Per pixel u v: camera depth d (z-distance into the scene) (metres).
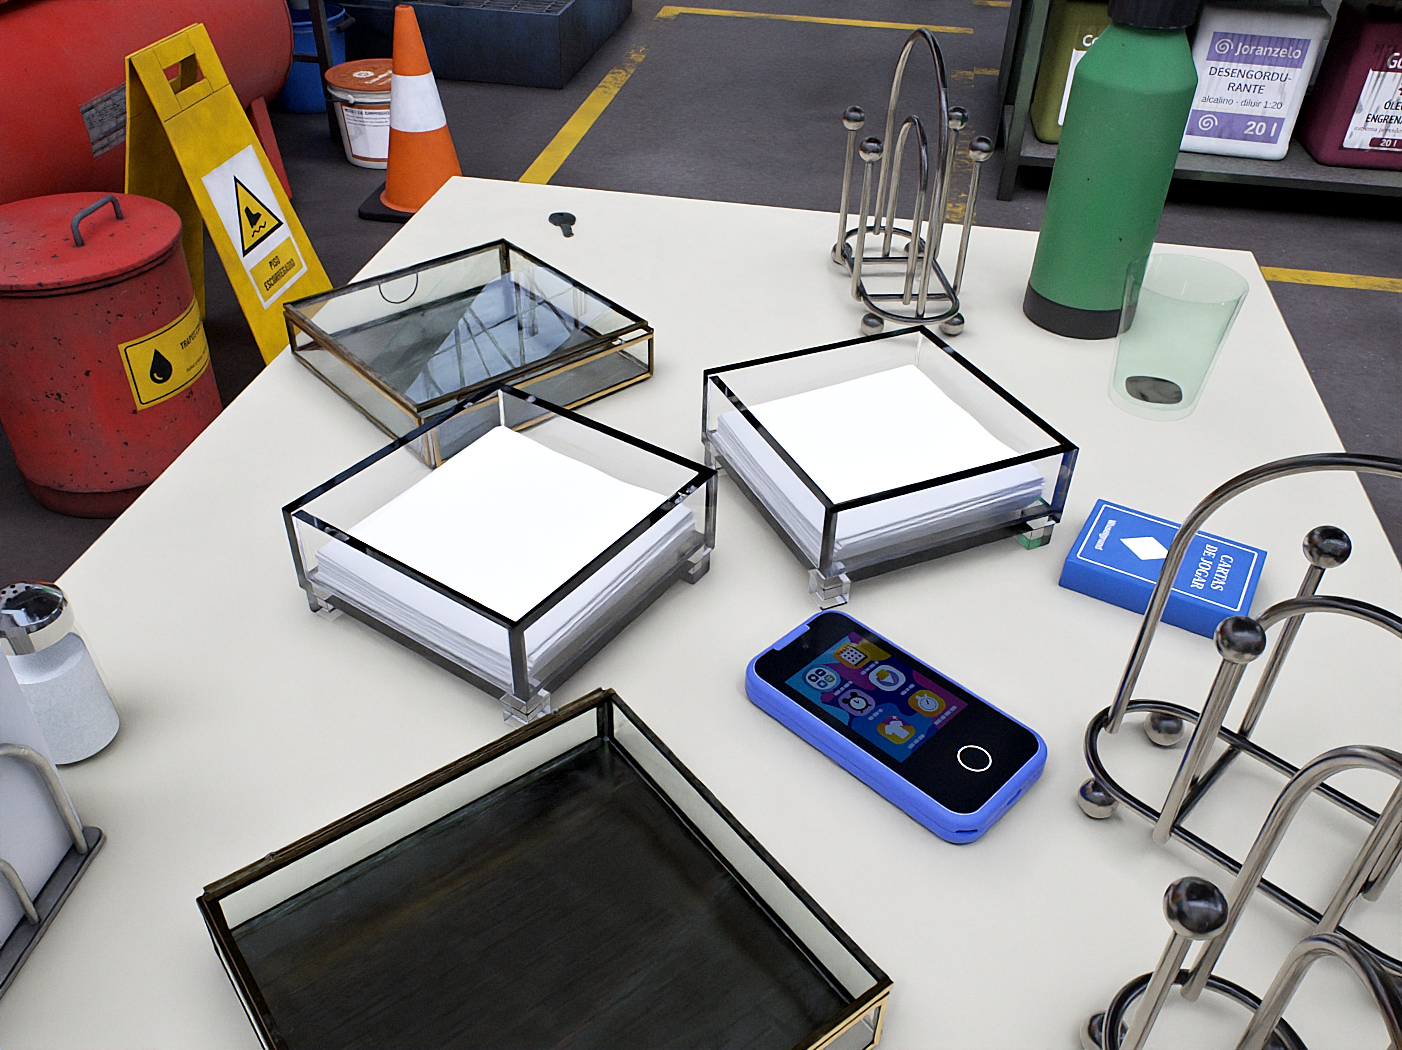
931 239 0.804
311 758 0.525
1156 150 0.783
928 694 0.544
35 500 1.895
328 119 3.232
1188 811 0.494
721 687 0.567
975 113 3.604
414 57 2.682
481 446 0.648
